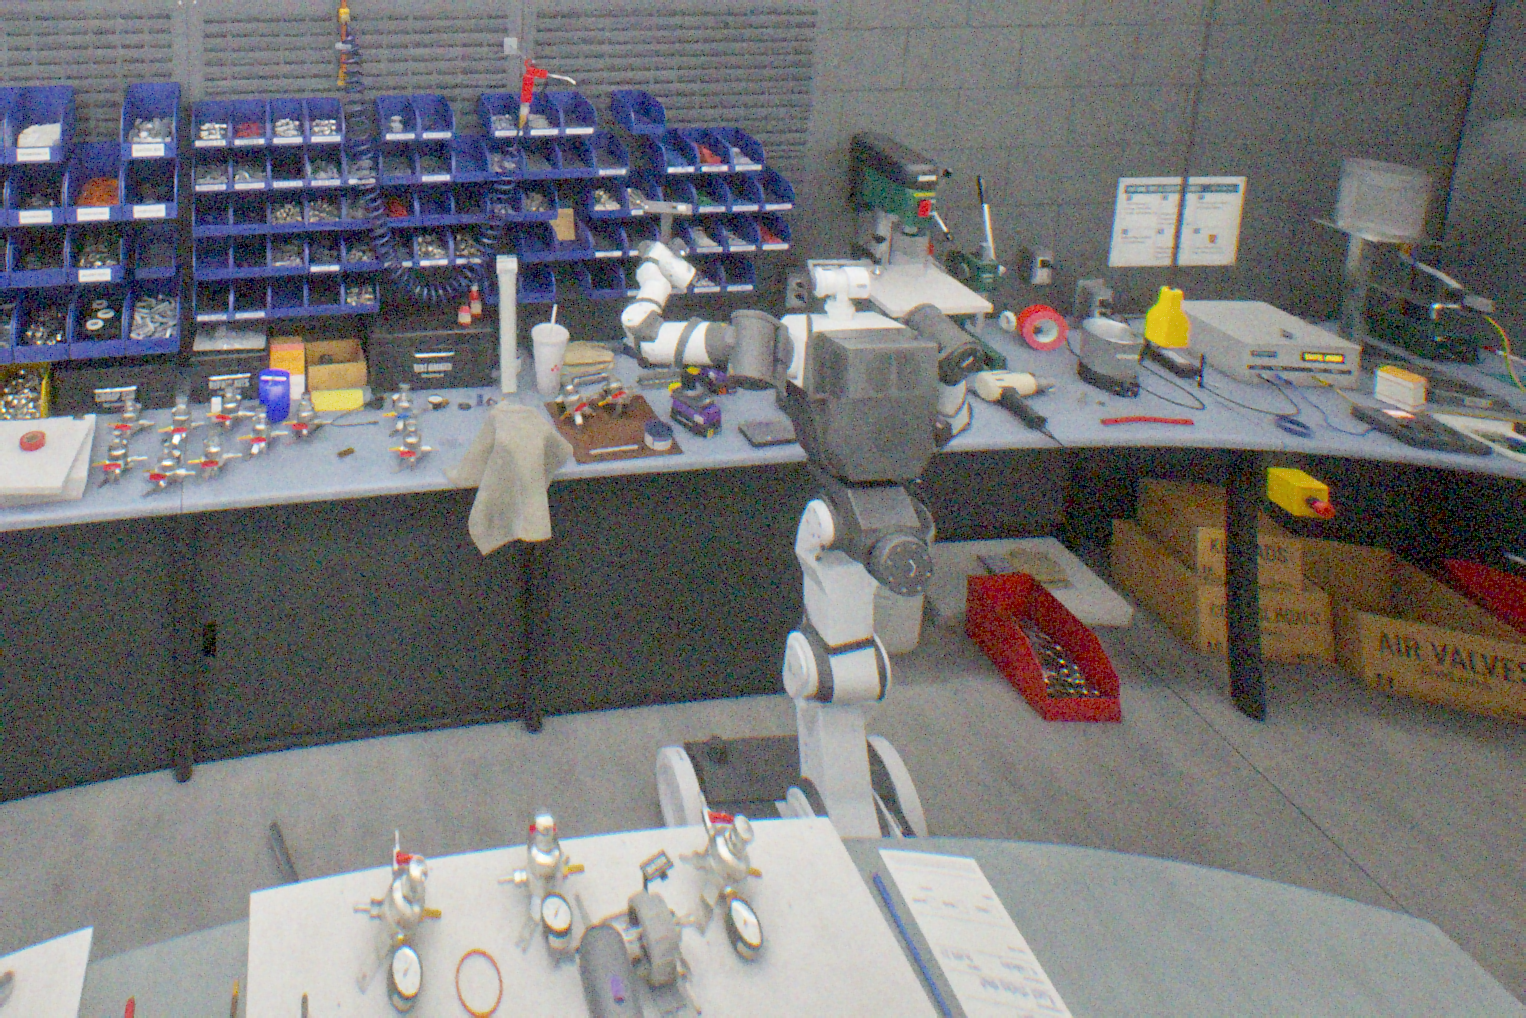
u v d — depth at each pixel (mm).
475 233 3349
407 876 1631
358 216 3164
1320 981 1862
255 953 1650
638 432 3071
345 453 2951
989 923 1792
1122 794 3150
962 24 3586
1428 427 3346
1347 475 4046
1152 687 3473
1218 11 3723
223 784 2962
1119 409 3293
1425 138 3911
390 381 3240
